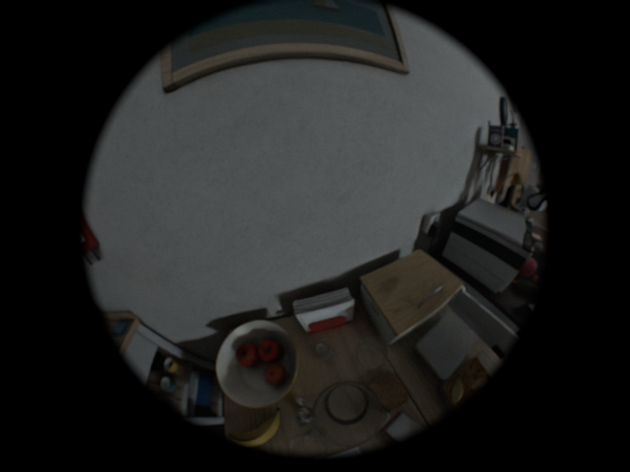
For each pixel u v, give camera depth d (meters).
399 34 0.131
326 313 0.332
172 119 0.142
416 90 0.233
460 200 0.525
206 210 0.240
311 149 0.252
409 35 0.141
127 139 0.111
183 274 0.278
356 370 0.253
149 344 0.264
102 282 0.164
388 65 0.179
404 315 0.254
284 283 0.386
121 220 0.162
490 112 0.339
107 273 0.171
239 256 0.307
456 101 0.269
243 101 0.176
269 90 0.180
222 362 0.241
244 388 0.204
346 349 0.312
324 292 0.459
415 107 0.257
